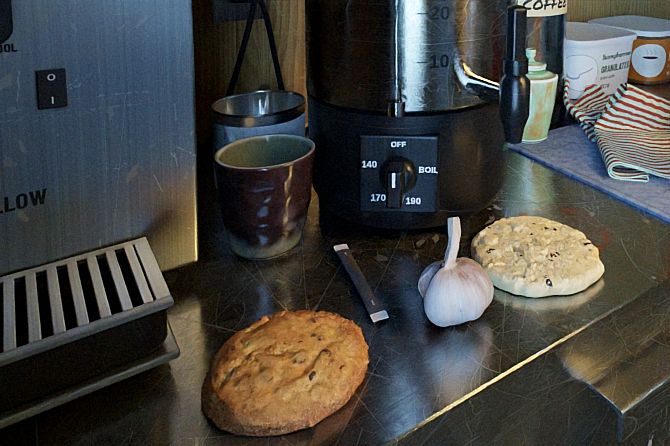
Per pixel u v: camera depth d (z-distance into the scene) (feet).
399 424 1.170
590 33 3.532
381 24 1.682
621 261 1.743
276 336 1.300
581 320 1.481
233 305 1.517
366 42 1.698
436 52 1.705
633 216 2.014
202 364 1.320
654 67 3.694
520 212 2.020
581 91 3.347
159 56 1.492
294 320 1.359
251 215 1.641
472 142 1.804
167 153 1.528
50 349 1.143
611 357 1.542
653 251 1.802
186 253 1.584
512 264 1.634
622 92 2.769
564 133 2.768
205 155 2.473
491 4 1.792
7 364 1.105
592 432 1.545
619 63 3.478
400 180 1.623
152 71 1.486
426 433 1.185
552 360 1.400
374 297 1.519
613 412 1.594
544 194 2.160
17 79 1.327
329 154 1.818
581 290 1.592
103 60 1.421
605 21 4.009
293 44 2.876
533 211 2.029
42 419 1.178
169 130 1.525
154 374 1.292
